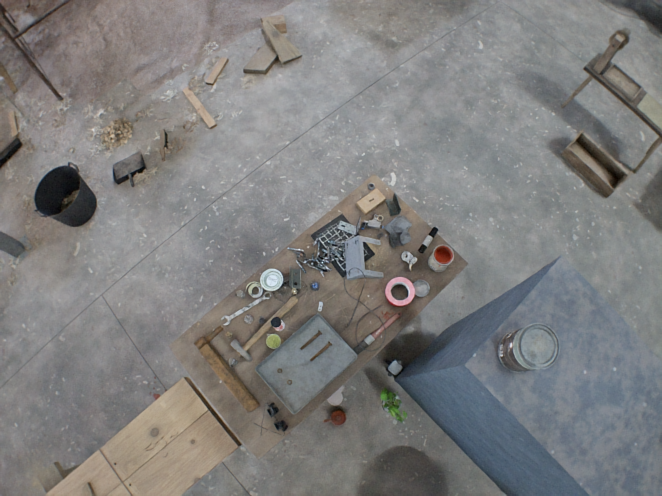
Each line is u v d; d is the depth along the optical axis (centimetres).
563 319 104.0
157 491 155.4
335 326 163.1
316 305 166.0
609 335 102.1
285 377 156.1
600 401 96.2
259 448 147.4
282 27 324.6
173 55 321.7
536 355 88.8
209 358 152.1
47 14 246.7
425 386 165.8
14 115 307.7
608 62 261.0
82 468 157.3
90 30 310.6
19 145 295.1
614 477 88.9
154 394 234.7
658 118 247.1
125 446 161.6
